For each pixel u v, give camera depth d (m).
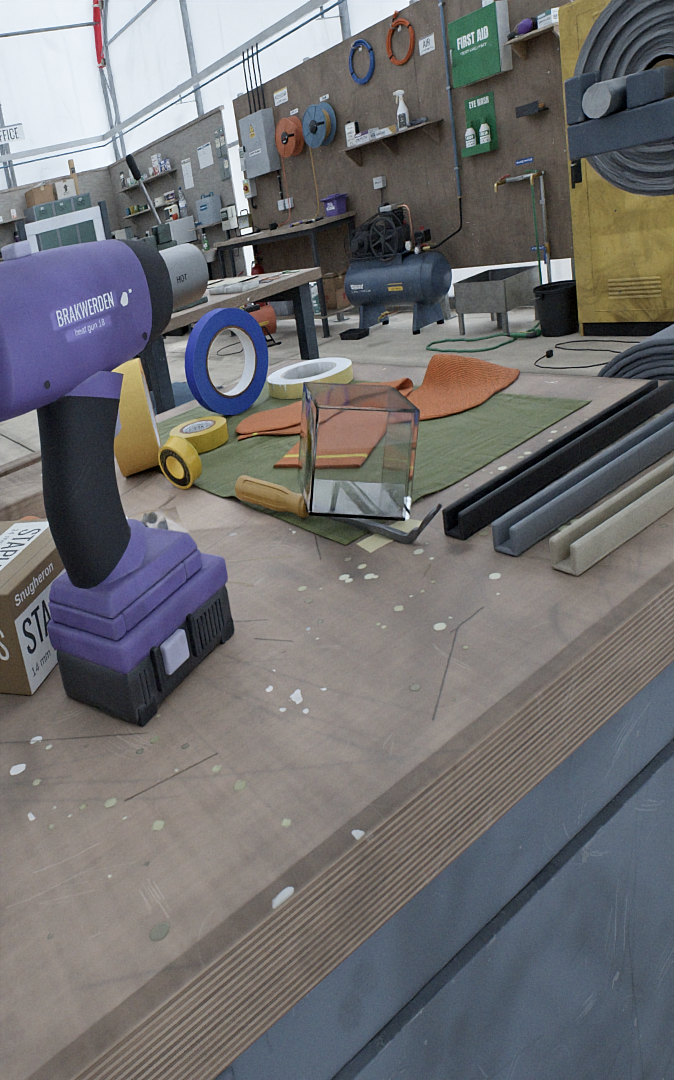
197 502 0.696
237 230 7.941
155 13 9.034
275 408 0.927
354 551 0.522
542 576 0.431
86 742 0.399
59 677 0.469
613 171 0.903
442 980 0.332
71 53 10.443
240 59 7.758
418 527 0.504
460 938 0.339
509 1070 0.359
